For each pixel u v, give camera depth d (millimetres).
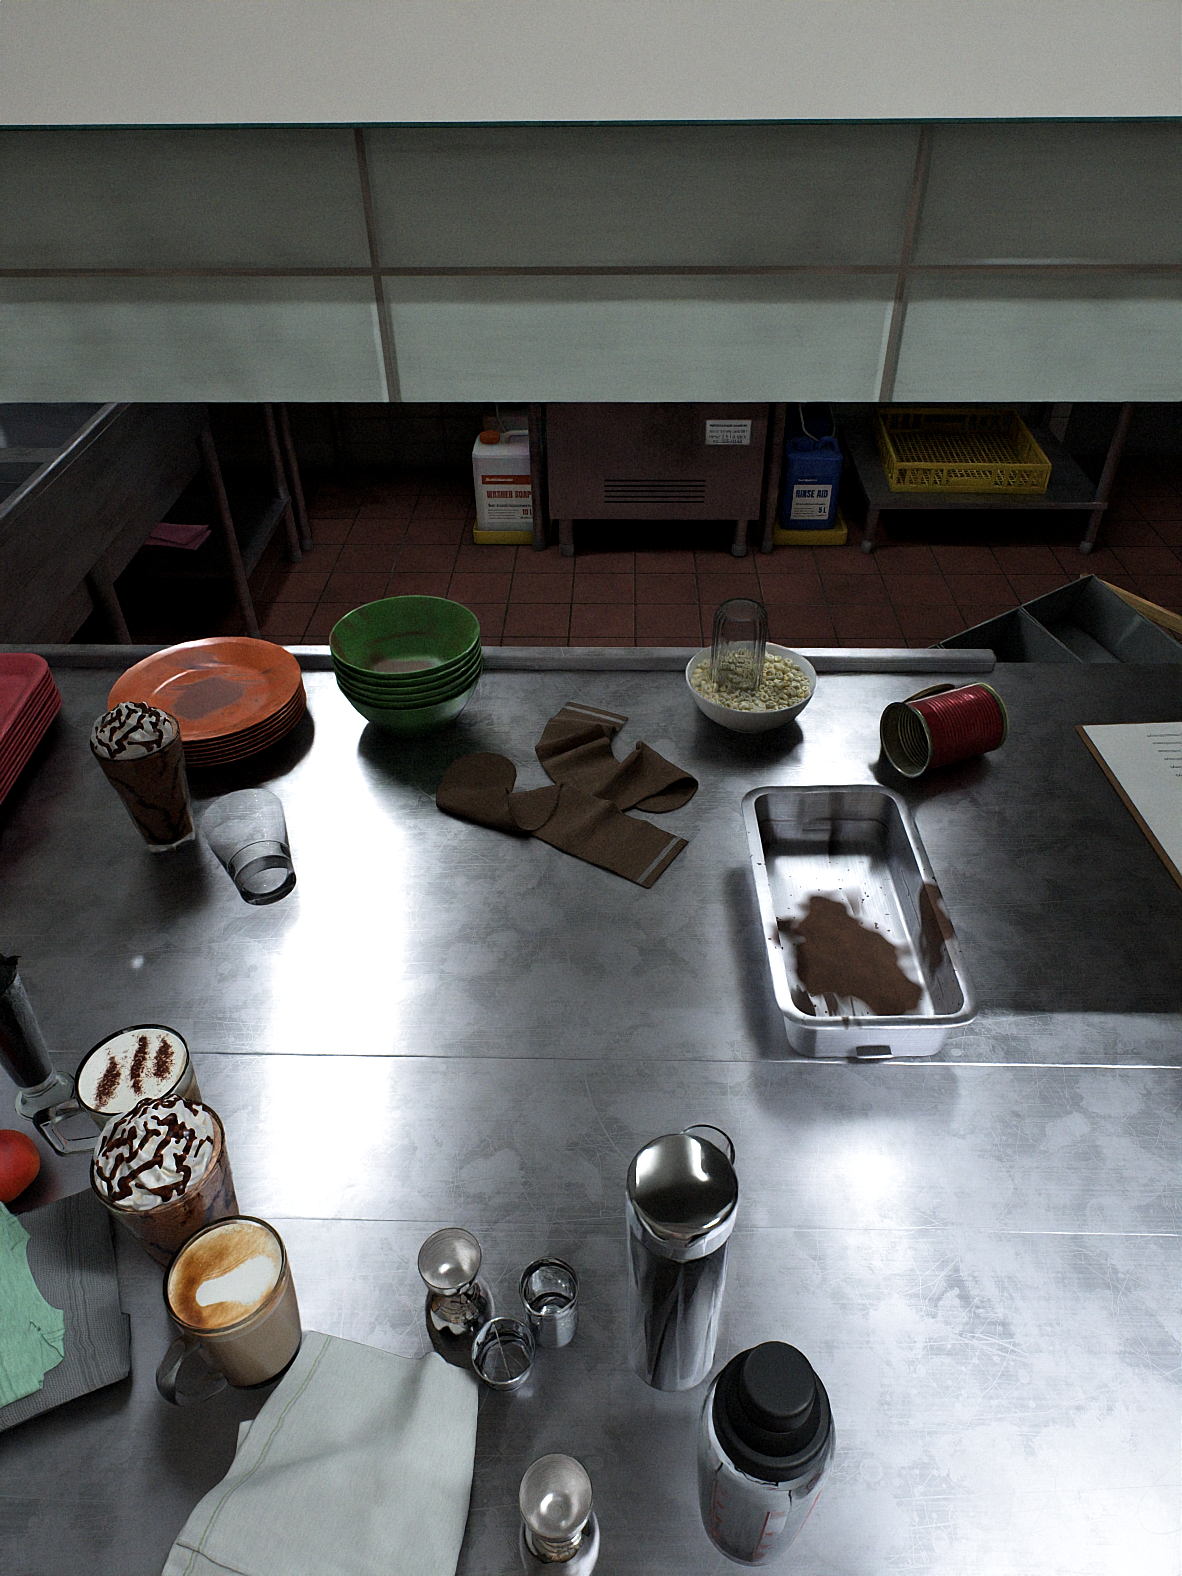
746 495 3457
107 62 356
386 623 1367
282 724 1307
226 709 1322
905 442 3881
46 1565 677
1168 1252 826
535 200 397
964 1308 795
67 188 399
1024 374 432
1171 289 411
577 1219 851
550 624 3306
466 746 1331
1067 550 3647
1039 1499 700
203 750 1262
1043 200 393
